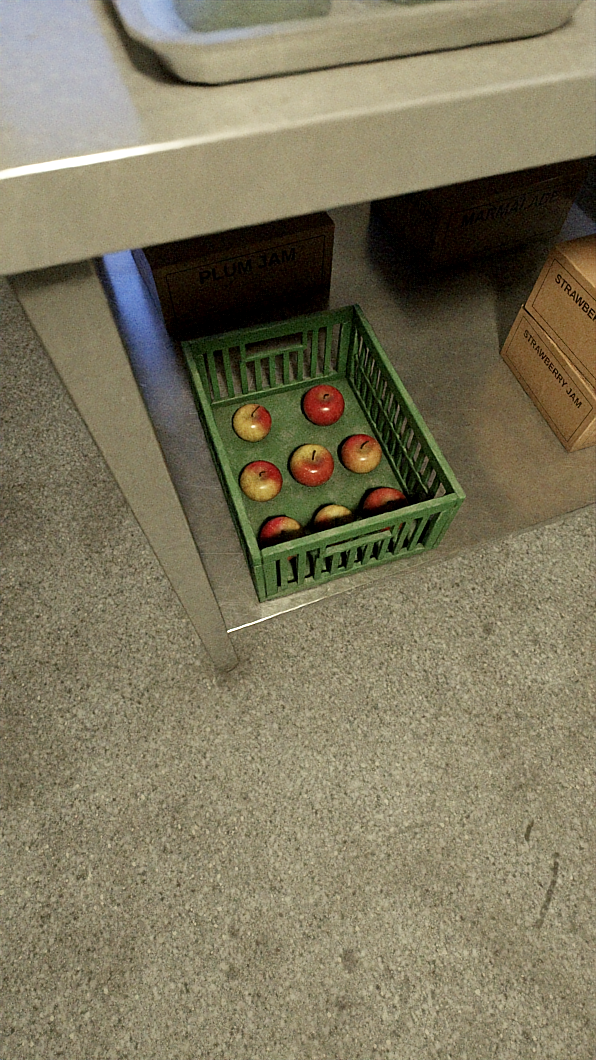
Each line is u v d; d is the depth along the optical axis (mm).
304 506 903
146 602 1054
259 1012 773
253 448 955
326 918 827
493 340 1109
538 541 1143
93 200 207
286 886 845
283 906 833
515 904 843
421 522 767
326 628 1041
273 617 823
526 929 828
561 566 1117
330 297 1154
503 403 1031
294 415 992
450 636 1041
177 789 903
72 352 291
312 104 215
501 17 230
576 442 953
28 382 1303
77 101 211
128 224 219
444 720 968
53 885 836
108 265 1181
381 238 1253
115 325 289
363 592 1077
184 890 838
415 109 222
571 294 866
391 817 894
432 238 1137
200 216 227
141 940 808
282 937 815
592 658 1029
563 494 939
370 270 1199
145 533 476
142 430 362
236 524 865
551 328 931
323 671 1002
